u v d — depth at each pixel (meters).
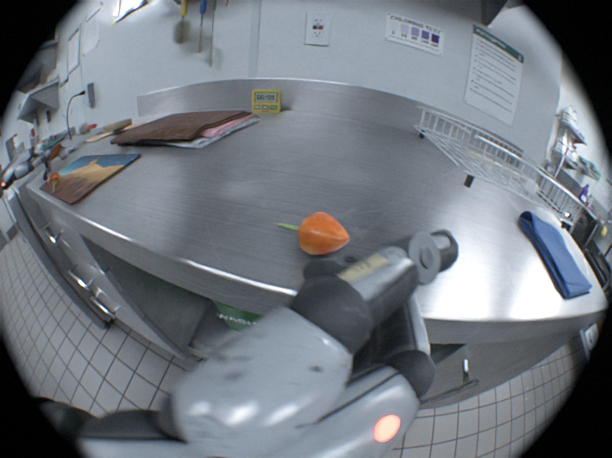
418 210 0.202
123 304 0.406
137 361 0.695
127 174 0.233
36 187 0.219
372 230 0.171
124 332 0.789
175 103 0.622
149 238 0.145
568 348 0.508
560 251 0.153
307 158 0.279
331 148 0.320
